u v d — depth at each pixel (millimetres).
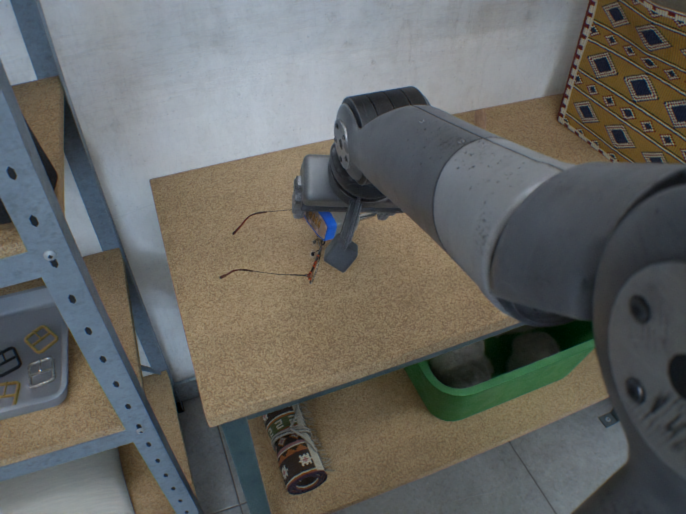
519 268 200
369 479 973
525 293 197
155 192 841
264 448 1018
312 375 596
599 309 153
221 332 640
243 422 612
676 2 836
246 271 714
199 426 1226
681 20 678
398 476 977
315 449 945
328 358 613
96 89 744
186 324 649
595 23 846
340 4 796
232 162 898
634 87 812
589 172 193
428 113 342
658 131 785
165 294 1046
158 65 756
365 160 377
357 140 390
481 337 687
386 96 410
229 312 663
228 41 772
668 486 134
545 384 1099
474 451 1010
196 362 609
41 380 724
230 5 739
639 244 131
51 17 660
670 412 127
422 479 1133
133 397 649
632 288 133
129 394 643
